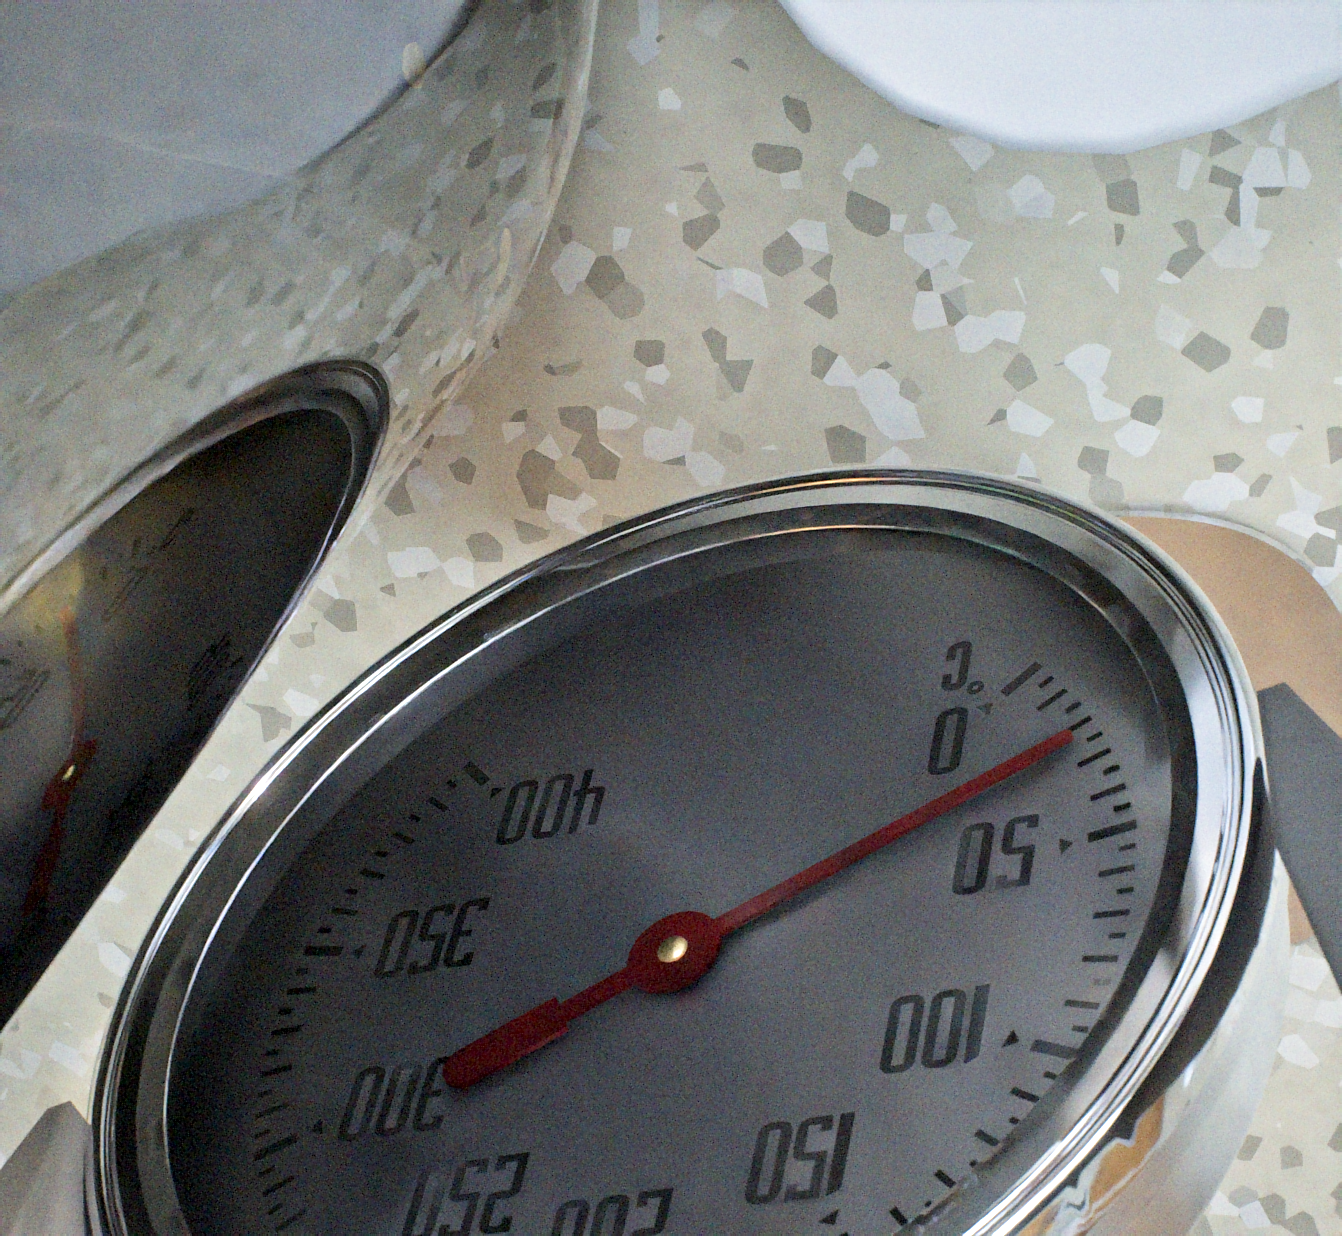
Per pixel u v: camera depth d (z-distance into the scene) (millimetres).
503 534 236
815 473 212
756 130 215
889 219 215
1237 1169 246
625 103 216
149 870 261
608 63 215
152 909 263
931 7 188
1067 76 187
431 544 238
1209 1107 171
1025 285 215
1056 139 190
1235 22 183
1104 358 216
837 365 222
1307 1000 237
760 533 211
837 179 215
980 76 189
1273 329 212
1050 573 197
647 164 218
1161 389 216
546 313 226
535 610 215
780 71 212
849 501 209
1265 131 205
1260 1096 179
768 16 210
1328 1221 247
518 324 227
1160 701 185
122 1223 190
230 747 252
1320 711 224
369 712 214
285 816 211
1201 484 219
